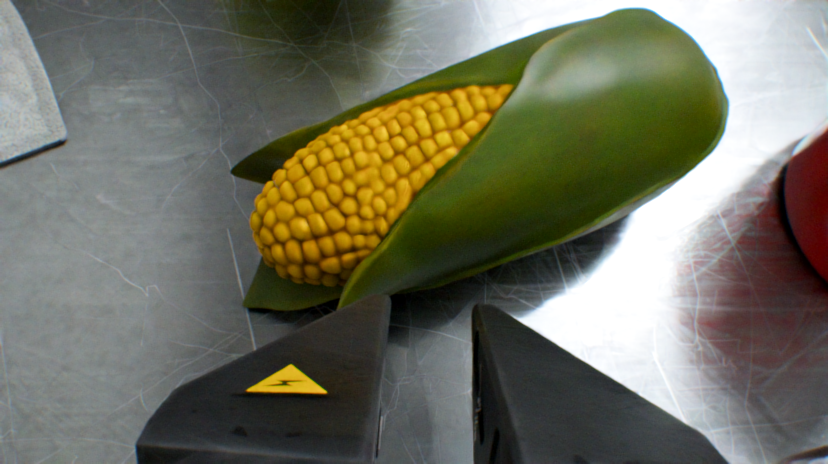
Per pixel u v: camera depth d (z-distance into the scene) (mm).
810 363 208
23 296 197
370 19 246
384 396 194
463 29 248
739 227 225
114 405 187
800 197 219
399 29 246
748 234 224
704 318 211
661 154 178
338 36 242
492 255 180
